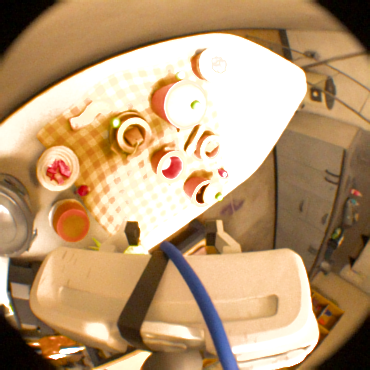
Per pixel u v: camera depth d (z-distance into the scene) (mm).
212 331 79
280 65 455
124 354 906
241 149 481
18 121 207
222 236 163
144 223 403
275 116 513
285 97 512
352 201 1747
